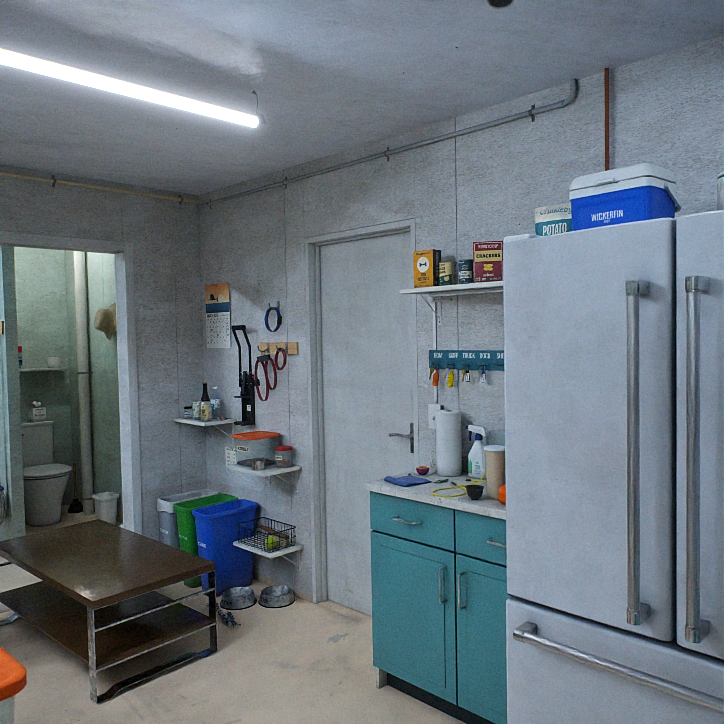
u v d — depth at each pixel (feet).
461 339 9.655
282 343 12.525
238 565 12.990
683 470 4.913
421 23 6.664
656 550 5.077
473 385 9.539
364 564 11.658
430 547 8.414
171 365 14.071
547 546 5.729
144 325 13.622
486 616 7.832
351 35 6.901
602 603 5.395
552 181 8.531
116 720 8.635
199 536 12.704
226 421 13.610
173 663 9.924
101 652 9.400
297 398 12.374
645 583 5.145
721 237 4.658
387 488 8.799
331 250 11.916
